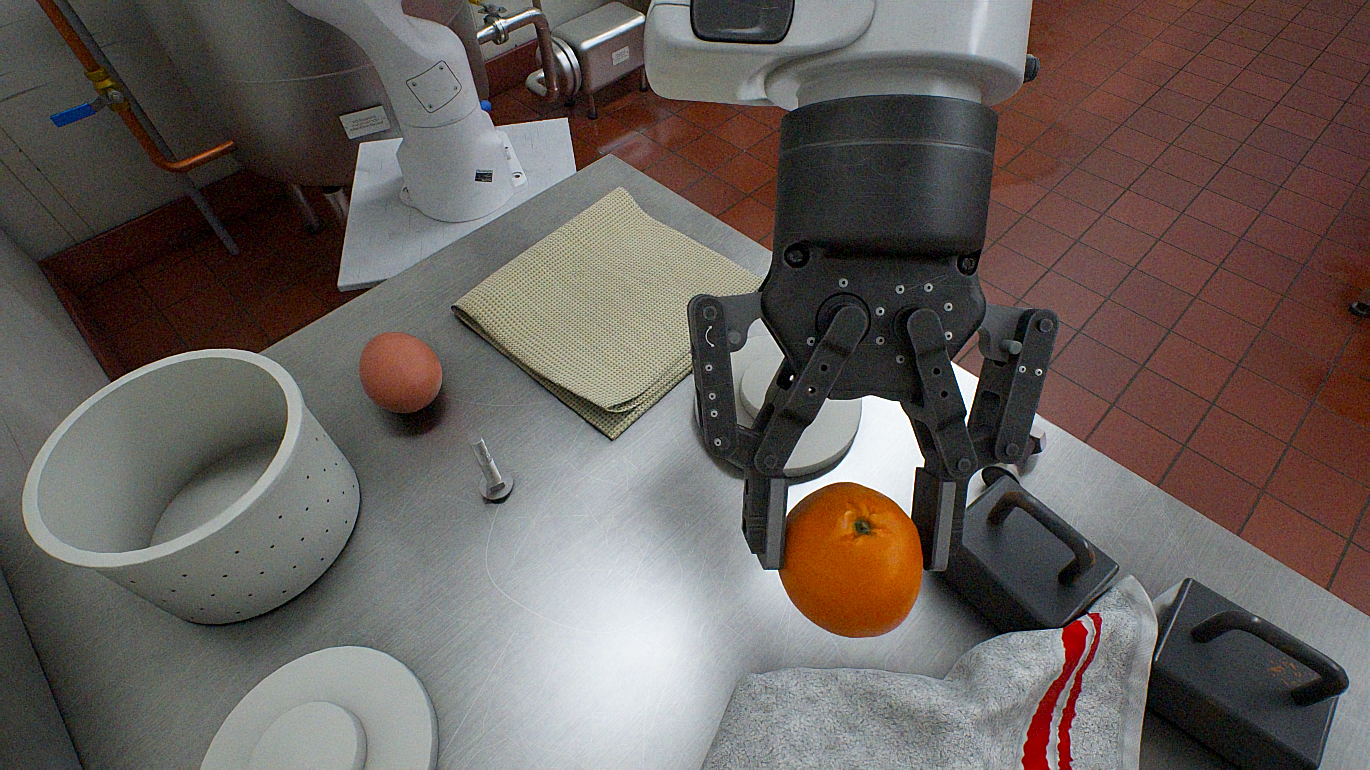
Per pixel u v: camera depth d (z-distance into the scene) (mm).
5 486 678
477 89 1586
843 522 253
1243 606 447
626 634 443
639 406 549
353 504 491
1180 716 395
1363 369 1591
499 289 608
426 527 492
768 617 448
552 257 637
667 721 412
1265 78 2356
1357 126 2175
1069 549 425
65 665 438
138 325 1752
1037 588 411
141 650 443
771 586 461
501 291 607
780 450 253
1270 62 2419
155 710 421
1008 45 212
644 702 418
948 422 253
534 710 417
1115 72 2399
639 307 611
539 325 599
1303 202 1956
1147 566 464
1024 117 2242
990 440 264
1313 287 1753
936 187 217
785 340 250
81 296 1820
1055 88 2344
